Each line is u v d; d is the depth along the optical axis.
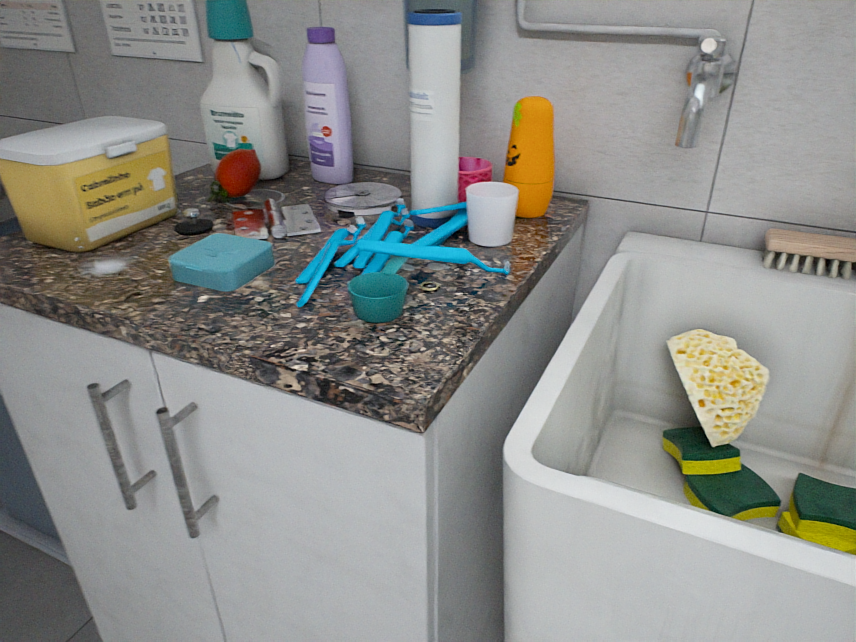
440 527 0.608
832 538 0.693
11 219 1.328
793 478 0.812
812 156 0.778
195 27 1.080
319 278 0.650
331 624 0.724
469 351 0.560
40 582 1.412
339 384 0.518
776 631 0.438
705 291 0.808
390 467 0.559
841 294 0.742
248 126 0.947
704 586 0.447
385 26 0.939
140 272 0.699
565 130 0.893
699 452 0.779
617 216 0.915
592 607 0.510
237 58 0.920
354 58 0.984
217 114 0.953
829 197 0.789
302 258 0.730
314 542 0.664
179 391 0.648
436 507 0.587
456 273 0.694
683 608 0.466
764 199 0.822
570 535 0.481
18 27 1.263
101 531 0.884
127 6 1.123
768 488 0.760
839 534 0.690
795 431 0.831
